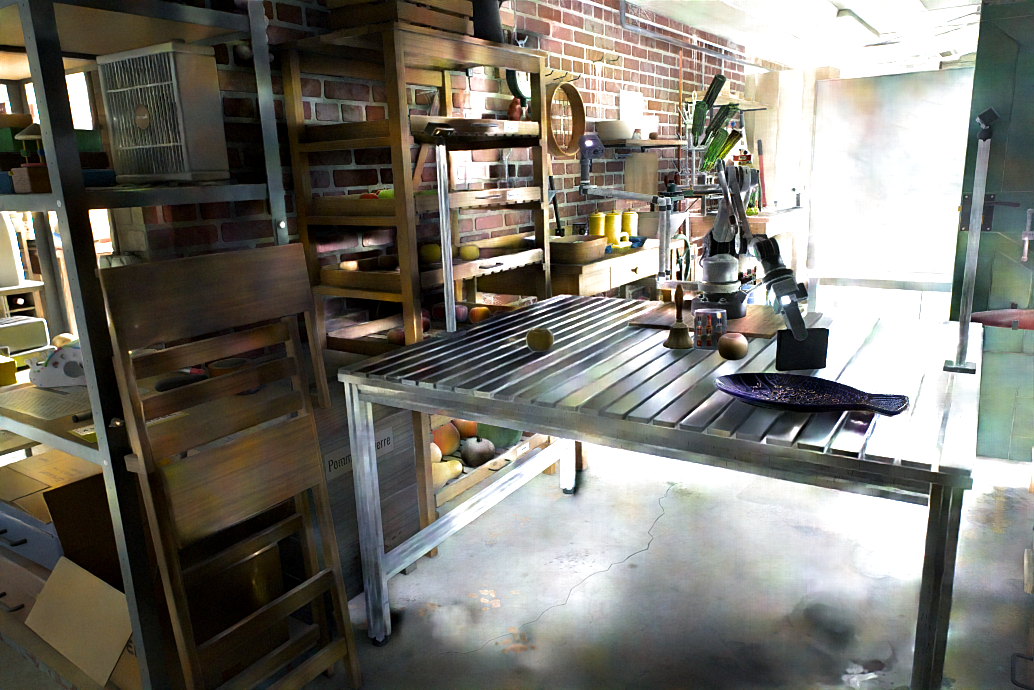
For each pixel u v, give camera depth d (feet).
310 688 5.900
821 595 6.892
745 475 9.580
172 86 4.816
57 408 5.418
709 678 5.842
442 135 6.450
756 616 6.612
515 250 9.281
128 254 6.651
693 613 6.691
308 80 7.891
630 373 5.402
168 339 4.413
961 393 4.660
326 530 5.608
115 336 4.158
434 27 7.564
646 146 14.792
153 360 4.500
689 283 7.242
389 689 5.854
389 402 5.644
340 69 8.020
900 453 3.859
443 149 6.464
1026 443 9.500
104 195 4.275
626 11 13.782
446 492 7.954
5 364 6.066
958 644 6.134
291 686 5.348
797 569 7.344
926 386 4.826
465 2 7.549
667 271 7.448
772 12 15.364
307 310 5.284
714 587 7.087
